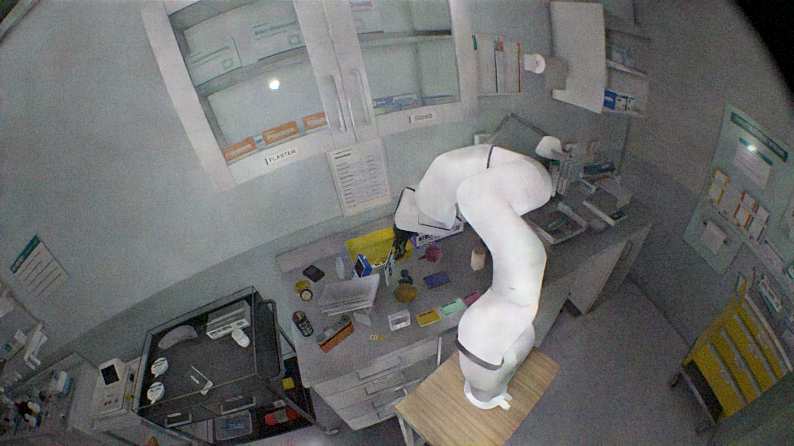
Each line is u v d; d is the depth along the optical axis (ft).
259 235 3.626
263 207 3.367
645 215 3.314
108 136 1.928
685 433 2.378
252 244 3.683
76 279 2.815
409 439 3.329
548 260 3.183
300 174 3.224
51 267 2.441
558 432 3.908
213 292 4.000
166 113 2.112
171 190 2.744
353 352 2.924
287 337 4.848
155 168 2.476
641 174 4.078
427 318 2.996
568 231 3.456
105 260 2.896
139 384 3.548
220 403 3.078
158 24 0.906
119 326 3.721
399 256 2.938
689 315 3.494
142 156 2.305
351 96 1.828
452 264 3.511
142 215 2.774
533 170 1.052
